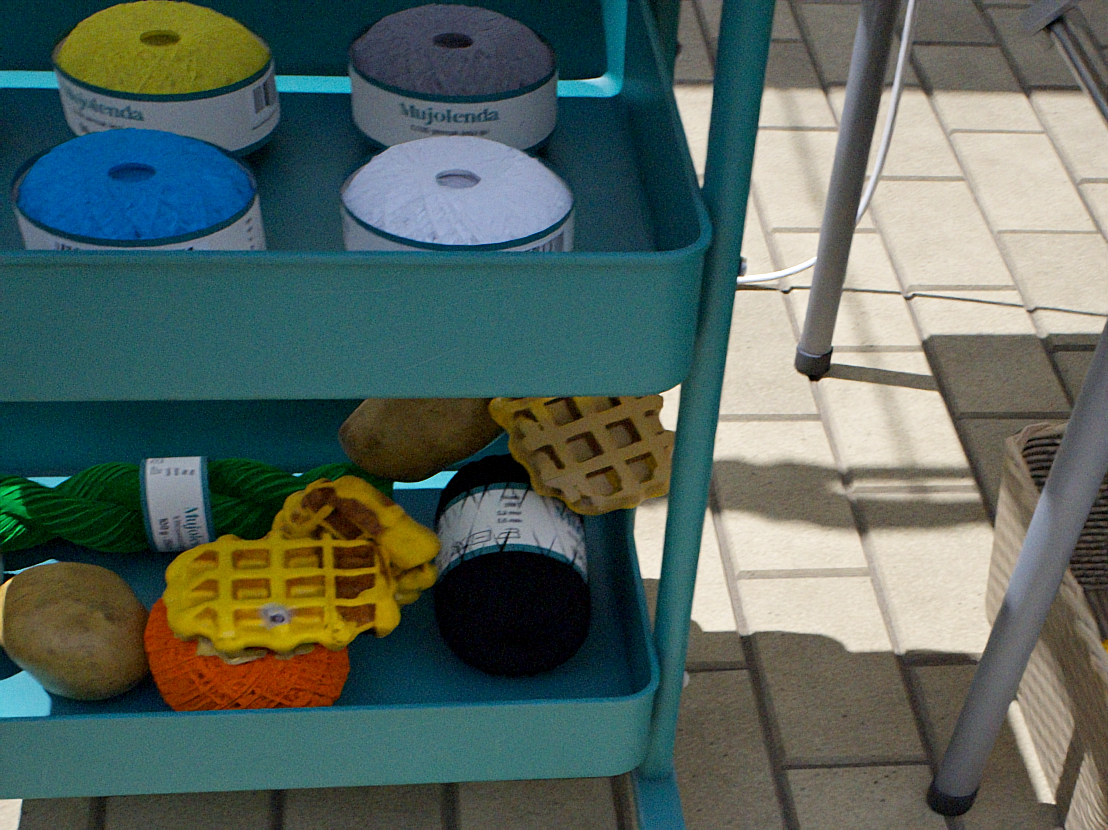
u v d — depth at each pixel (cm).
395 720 83.2
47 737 81.3
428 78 71.9
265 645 82.8
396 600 91.8
